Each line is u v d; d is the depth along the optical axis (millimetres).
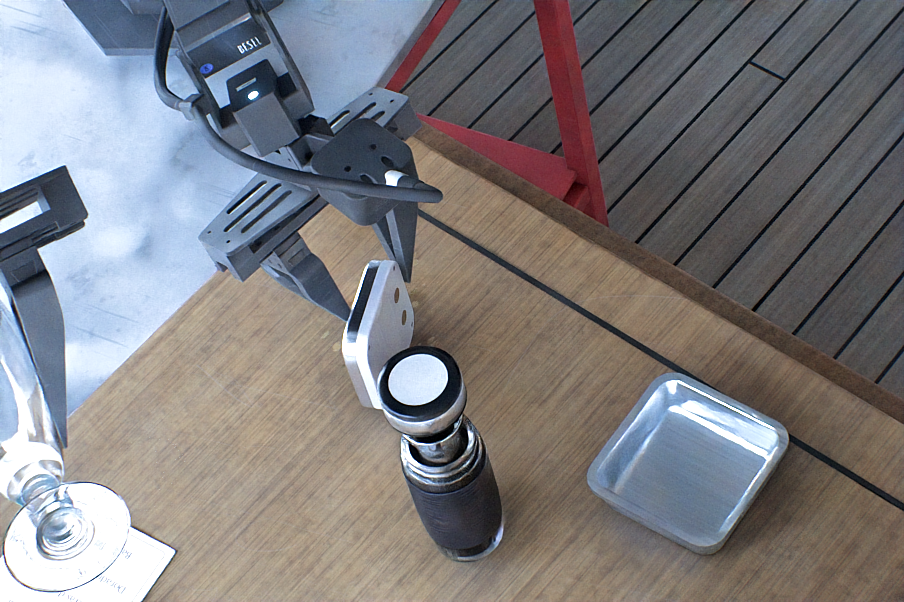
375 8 1632
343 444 1266
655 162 2319
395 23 1617
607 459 1193
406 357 1091
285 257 1192
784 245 2217
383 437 1264
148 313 1485
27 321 885
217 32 1130
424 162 1392
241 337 1330
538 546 1199
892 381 2089
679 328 1274
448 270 1333
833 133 2298
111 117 1612
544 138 2368
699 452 1214
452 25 2504
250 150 1563
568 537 1199
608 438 1235
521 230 1342
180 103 1148
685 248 2238
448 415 1076
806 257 2202
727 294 2191
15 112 1636
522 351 1284
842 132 2297
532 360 1279
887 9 2398
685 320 1277
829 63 2362
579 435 1240
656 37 2433
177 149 1578
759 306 2175
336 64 1602
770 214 2245
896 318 2134
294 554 1224
